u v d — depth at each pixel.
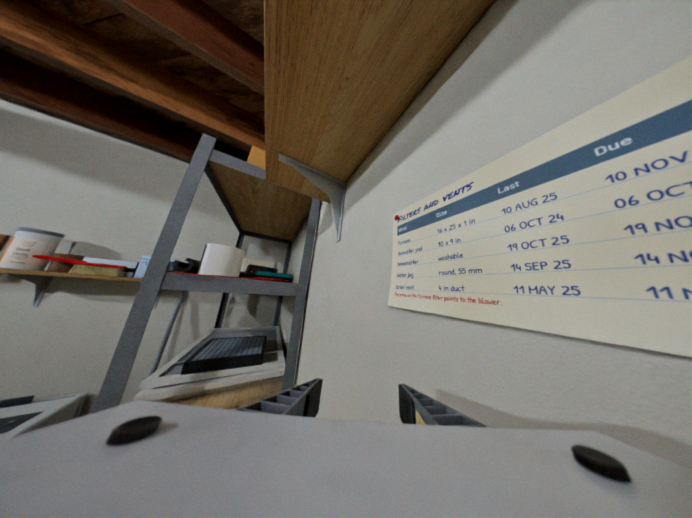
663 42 0.065
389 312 0.189
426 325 0.144
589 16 0.086
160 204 1.018
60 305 0.757
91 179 0.872
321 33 0.166
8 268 0.629
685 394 0.051
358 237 0.298
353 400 0.217
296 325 0.515
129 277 0.784
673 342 0.053
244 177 0.578
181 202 0.406
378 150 0.294
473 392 0.103
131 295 0.891
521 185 0.101
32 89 0.753
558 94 0.093
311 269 0.587
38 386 0.690
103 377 0.793
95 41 0.651
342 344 0.275
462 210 0.133
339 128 0.272
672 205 0.058
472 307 0.111
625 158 0.069
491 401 0.095
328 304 0.369
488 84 0.133
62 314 0.756
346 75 0.200
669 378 0.053
